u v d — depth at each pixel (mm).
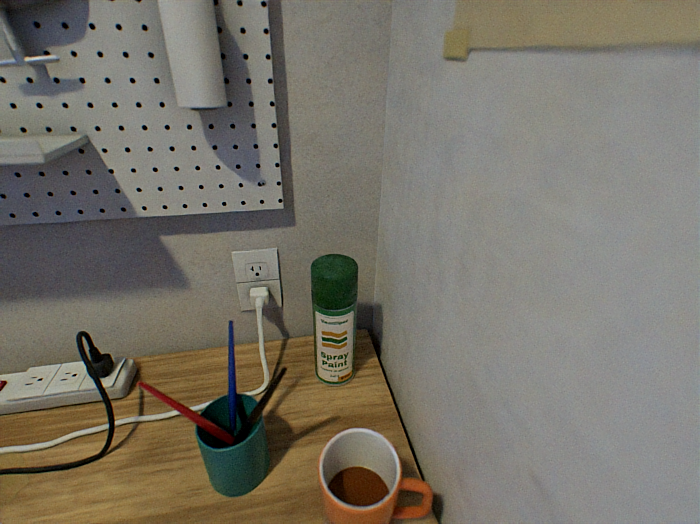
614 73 163
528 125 220
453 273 335
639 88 152
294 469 437
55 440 457
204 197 481
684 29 133
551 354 217
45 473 429
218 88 382
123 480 423
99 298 546
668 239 146
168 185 464
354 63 457
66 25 367
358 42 446
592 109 175
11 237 478
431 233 377
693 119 134
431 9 334
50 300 532
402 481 347
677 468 150
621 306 169
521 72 222
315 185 526
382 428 487
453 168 318
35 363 580
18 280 508
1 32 360
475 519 333
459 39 287
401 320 503
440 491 413
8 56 370
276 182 490
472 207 292
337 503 318
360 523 323
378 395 534
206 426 387
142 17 376
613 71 163
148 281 548
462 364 333
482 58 262
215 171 467
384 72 469
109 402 441
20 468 427
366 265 613
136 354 610
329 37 437
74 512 393
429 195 374
